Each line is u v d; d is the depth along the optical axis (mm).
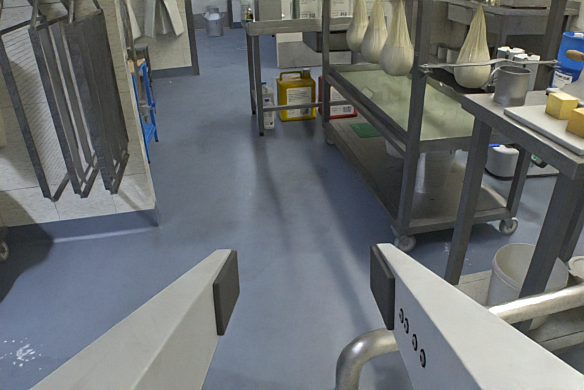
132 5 4316
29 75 1682
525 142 936
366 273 1827
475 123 1177
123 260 1947
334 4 2811
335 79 2628
